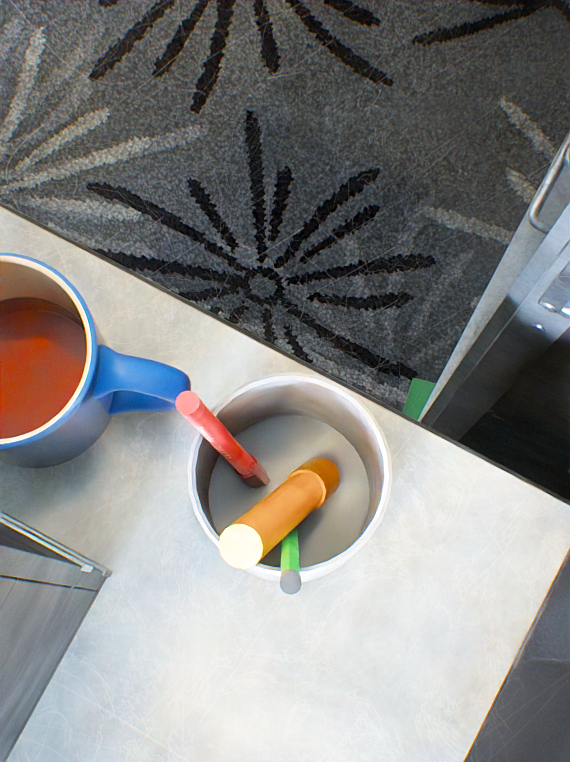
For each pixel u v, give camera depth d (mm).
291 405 610
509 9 1477
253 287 1424
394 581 630
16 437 546
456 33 1472
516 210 1438
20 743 618
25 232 659
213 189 1443
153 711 620
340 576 631
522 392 829
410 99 1459
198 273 1427
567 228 557
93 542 633
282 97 1460
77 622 608
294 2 1478
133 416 644
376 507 555
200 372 647
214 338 650
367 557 632
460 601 629
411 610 628
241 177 1445
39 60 1467
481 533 634
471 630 626
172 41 1471
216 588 630
